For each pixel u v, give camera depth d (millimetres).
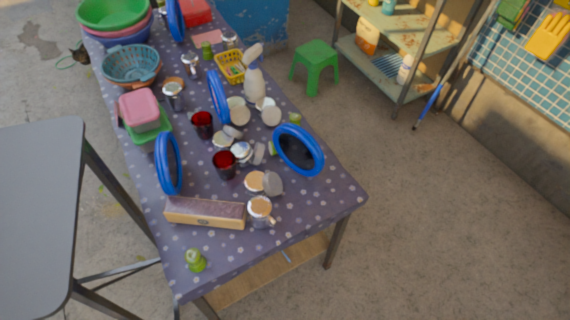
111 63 1339
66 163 768
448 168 2050
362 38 2414
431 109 2340
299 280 1648
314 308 1573
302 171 1086
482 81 1977
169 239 975
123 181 1985
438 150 2133
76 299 710
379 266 1691
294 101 2391
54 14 3036
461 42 1978
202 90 1351
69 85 2479
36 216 689
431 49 1910
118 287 1626
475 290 1625
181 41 1498
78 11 1417
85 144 897
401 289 1626
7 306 587
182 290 891
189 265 895
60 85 2479
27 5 3117
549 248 1753
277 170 1121
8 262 633
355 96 2424
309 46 2352
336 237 1338
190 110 1285
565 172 1768
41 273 621
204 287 919
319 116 2305
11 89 2450
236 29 2363
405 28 2032
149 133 1121
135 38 1457
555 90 1610
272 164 1136
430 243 1765
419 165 2063
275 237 980
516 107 1859
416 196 1933
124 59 1376
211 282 920
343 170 1122
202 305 1092
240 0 2217
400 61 2409
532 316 1558
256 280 1414
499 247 1754
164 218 1015
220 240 974
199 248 960
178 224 1003
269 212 926
